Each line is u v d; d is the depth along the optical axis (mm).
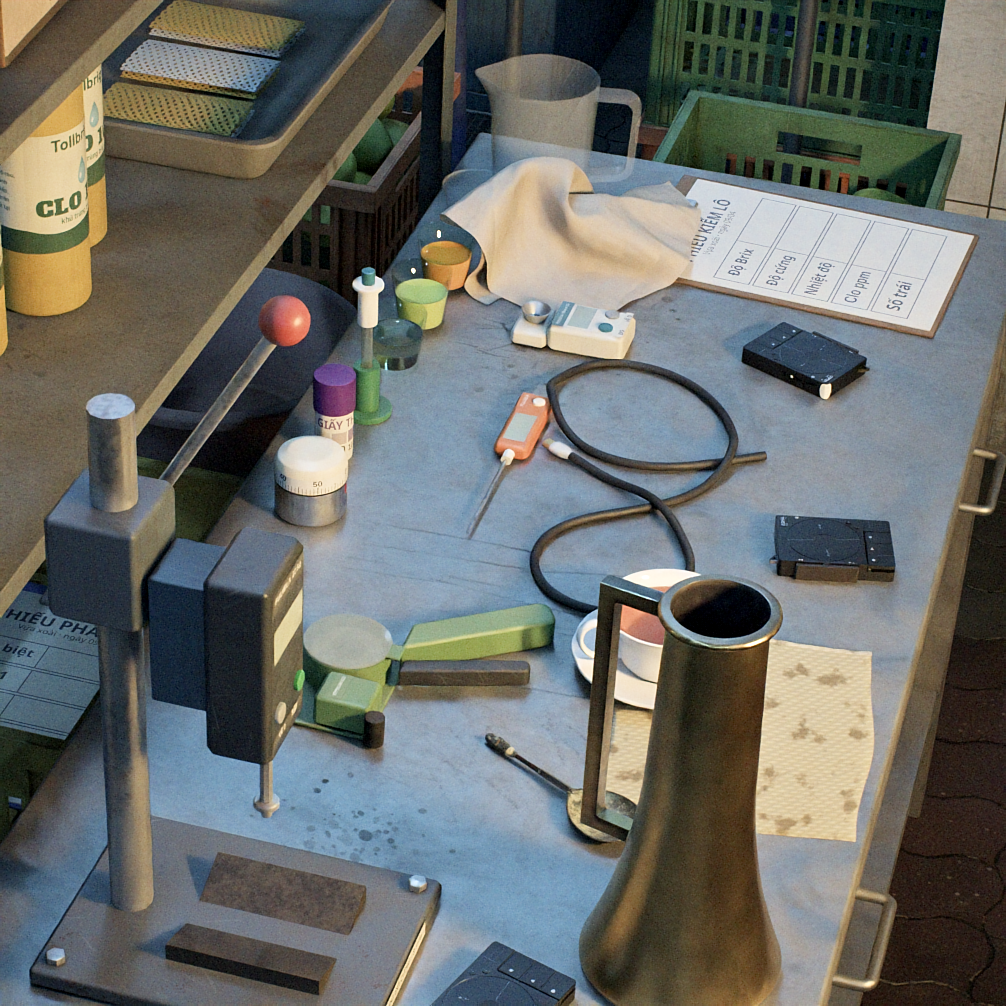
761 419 2480
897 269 2717
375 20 2690
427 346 2559
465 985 1835
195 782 2022
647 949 1820
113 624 1708
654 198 2800
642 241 2661
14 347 2239
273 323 1636
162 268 2359
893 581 2278
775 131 3536
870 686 2156
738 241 2750
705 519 2342
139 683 1772
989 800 3276
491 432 2440
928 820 3240
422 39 2776
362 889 1892
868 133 3501
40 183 2205
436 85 2921
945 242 2770
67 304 2280
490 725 2094
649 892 1807
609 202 2688
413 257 2700
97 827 1975
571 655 2173
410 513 2328
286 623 1710
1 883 1921
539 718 2104
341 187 3265
